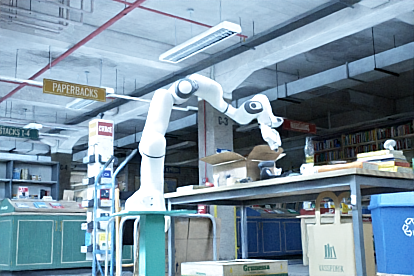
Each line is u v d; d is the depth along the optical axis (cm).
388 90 1067.0
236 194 280.9
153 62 771.4
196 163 1700.0
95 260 461.1
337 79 783.3
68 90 694.4
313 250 246.9
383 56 722.9
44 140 1315.3
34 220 685.4
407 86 1040.3
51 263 689.7
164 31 738.8
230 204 360.2
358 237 216.3
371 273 233.6
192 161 1718.9
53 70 900.5
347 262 230.9
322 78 807.0
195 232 376.9
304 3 657.7
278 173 301.8
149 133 266.3
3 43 772.5
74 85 700.9
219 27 585.8
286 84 868.1
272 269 315.7
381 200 426.9
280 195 330.3
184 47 643.2
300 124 963.9
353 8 621.8
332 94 1009.9
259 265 309.5
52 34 676.1
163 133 268.4
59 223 705.0
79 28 701.2
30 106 1141.2
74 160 1536.4
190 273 315.1
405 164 250.4
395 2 576.3
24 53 815.7
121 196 413.2
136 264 348.5
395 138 1100.4
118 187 2107.4
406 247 417.9
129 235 410.9
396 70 739.1
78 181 2368.8
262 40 674.5
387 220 423.1
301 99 884.9
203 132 830.3
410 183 245.8
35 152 1378.0
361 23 627.2
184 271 320.0
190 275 314.9
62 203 739.8
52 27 677.7
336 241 236.8
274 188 258.5
